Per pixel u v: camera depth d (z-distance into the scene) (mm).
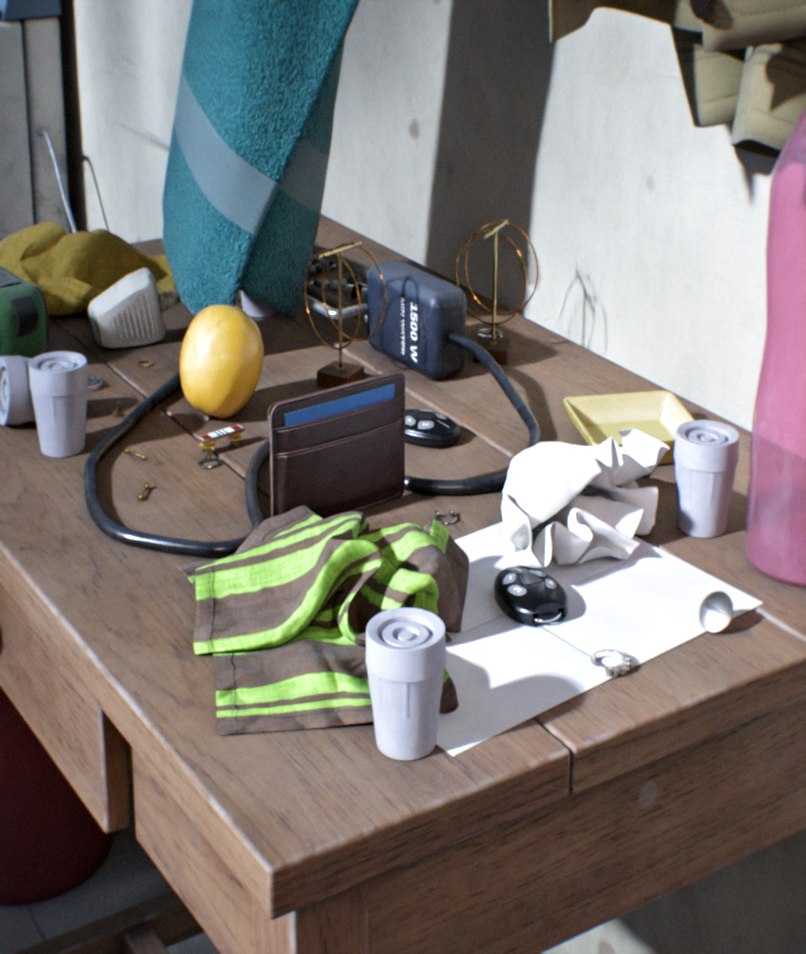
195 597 1001
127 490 1136
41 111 2310
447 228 1571
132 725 899
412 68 1580
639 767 950
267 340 1405
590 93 1356
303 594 933
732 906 1360
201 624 950
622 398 1235
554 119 1403
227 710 887
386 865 809
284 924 829
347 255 1621
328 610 960
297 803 815
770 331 1219
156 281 1526
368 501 1111
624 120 1324
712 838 1003
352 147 1700
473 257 1540
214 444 1191
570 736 870
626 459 1062
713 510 1069
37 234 1545
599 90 1346
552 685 914
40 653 1088
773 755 1015
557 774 858
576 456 1034
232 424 1242
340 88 1703
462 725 877
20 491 1134
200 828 835
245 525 1089
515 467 1051
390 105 1625
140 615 981
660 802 968
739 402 1260
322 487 1081
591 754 869
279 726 873
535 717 889
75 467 1170
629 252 1344
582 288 1405
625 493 1060
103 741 1011
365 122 1670
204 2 1335
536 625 971
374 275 1356
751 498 1131
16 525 1087
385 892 866
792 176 1176
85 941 1766
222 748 857
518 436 1224
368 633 838
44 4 2274
